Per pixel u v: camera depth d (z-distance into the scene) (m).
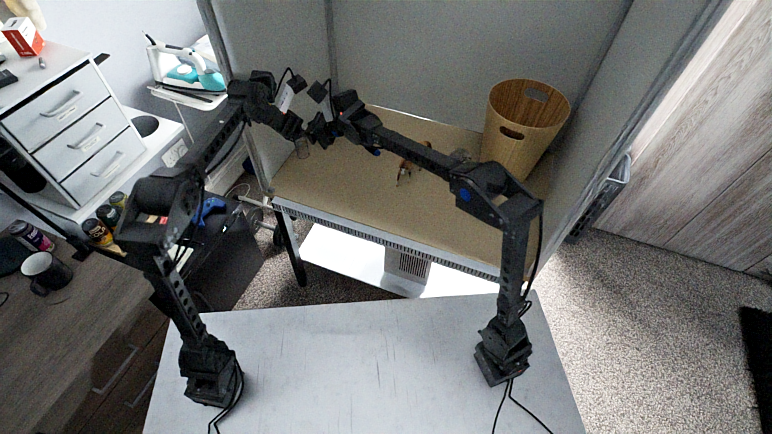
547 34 1.206
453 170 0.729
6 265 1.146
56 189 1.062
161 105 1.713
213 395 0.877
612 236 2.189
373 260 1.795
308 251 1.816
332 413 0.937
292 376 0.986
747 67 1.375
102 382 1.086
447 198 1.365
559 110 1.260
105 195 1.185
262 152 1.289
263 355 1.016
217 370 0.844
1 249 1.178
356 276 1.744
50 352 1.017
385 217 1.309
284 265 2.032
